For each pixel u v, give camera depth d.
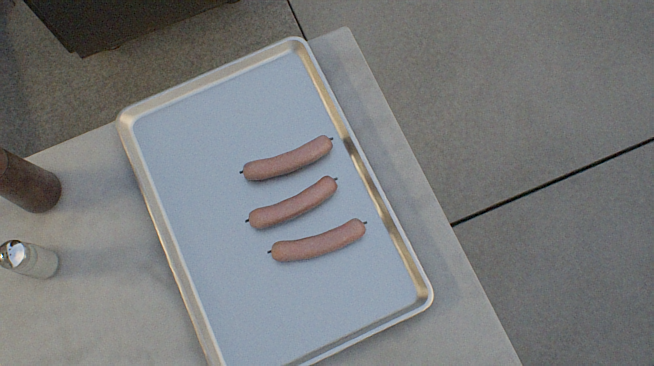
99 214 0.752
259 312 0.711
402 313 0.694
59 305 0.722
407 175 0.753
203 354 0.701
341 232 0.707
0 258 0.653
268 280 0.721
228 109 0.784
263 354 0.698
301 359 0.691
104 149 0.775
